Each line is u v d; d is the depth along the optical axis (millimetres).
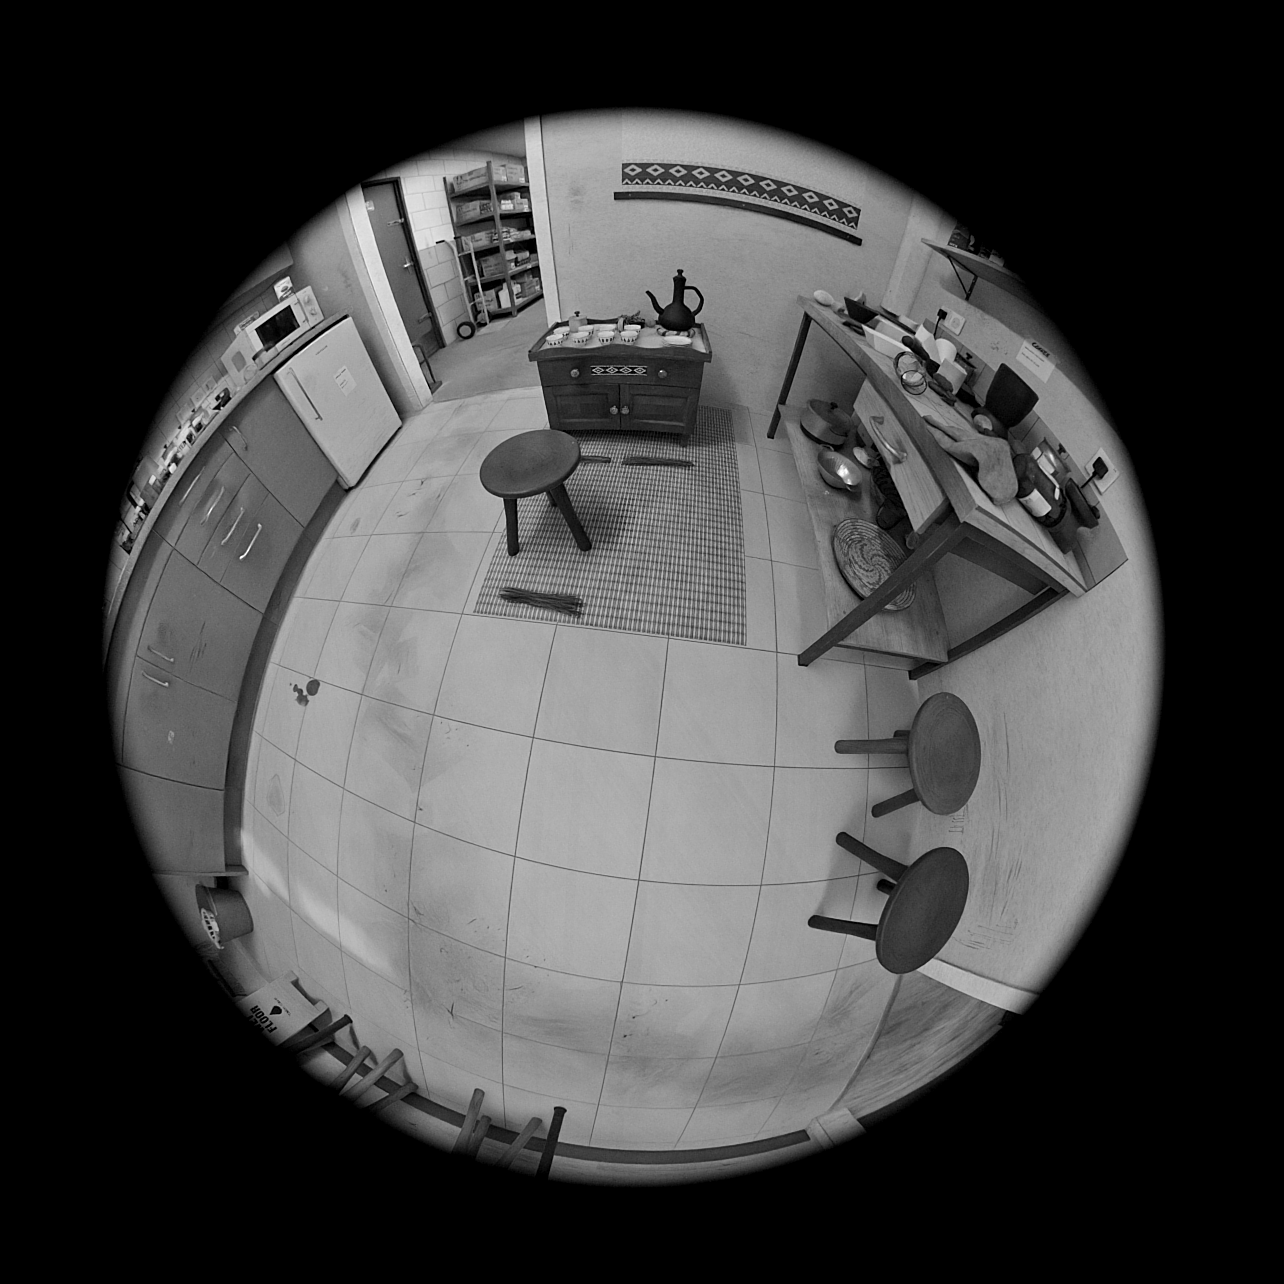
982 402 451
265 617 905
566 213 555
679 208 523
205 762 499
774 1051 471
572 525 973
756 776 830
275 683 906
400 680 923
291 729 842
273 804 723
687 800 812
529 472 782
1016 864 313
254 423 529
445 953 620
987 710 571
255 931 444
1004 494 255
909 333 480
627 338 851
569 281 896
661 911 703
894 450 423
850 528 860
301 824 716
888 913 384
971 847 491
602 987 611
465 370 1738
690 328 897
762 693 911
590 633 978
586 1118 338
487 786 819
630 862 754
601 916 697
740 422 1380
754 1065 451
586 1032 540
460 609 1011
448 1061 416
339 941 565
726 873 737
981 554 383
